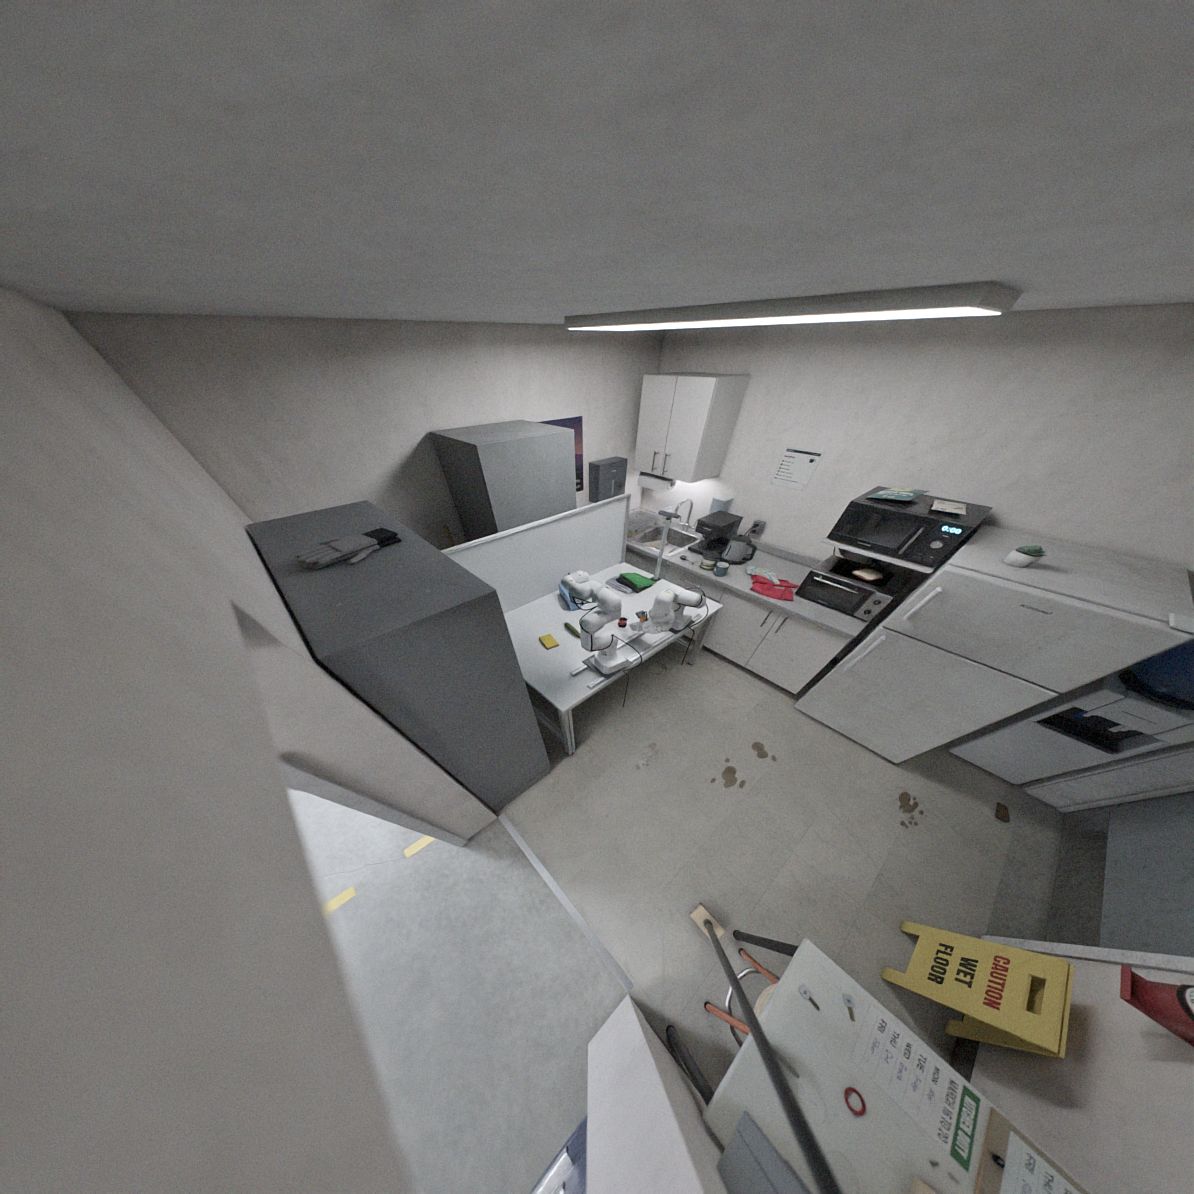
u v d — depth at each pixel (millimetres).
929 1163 725
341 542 961
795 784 1978
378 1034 1271
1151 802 1545
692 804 1897
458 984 1369
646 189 252
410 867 1679
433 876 1649
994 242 397
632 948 1446
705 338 2063
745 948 1443
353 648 679
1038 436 1422
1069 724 1669
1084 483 1408
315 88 151
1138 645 1116
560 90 154
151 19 119
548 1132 1110
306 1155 117
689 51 134
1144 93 160
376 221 310
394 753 927
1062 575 1296
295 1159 114
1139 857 1415
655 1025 1282
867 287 710
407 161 211
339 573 889
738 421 2195
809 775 2019
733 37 128
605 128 181
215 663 307
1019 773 1897
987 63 141
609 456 2578
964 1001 1127
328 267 483
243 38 126
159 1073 101
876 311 769
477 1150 1086
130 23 120
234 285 611
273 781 256
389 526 1120
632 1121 689
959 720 1641
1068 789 1777
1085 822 1710
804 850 1720
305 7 115
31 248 379
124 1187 83
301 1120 123
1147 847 1420
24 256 411
